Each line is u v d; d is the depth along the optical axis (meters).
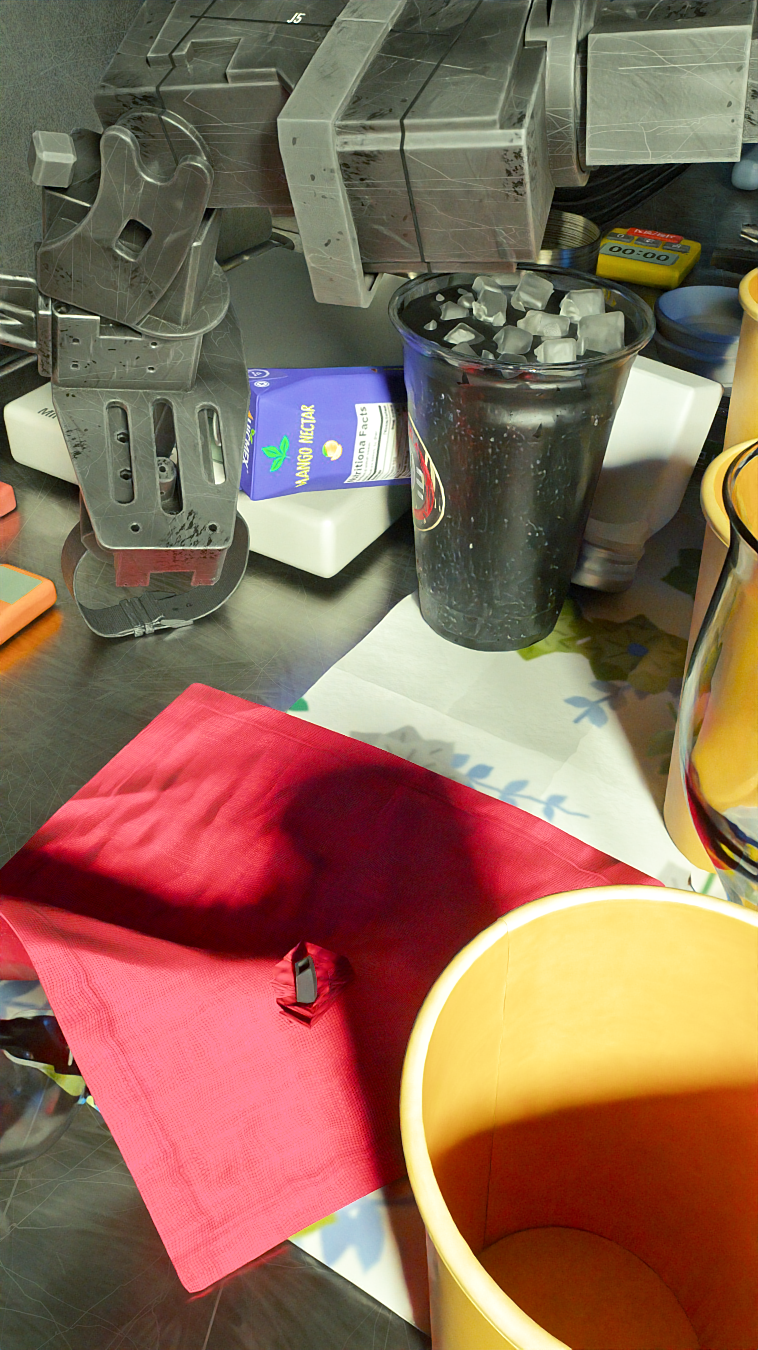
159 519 0.360
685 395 0.454
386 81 0.248
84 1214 0.301
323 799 0.416
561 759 0.432
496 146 0.237
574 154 0.259
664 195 0.972
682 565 0.538
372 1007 0.314
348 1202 0.300
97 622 0.486
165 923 0.371
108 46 0.579
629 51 0.241
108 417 0.388
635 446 0.470
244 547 0.493
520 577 0.451
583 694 0.464
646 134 0.250
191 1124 0.293
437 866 0.391
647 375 0.461
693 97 0.243
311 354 0.592
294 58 0.260
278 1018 0.298
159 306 0.345
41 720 0.449
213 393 0.385
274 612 0.507
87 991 0.285
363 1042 0.306
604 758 0.435
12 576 0.500
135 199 0.294
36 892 0.381
